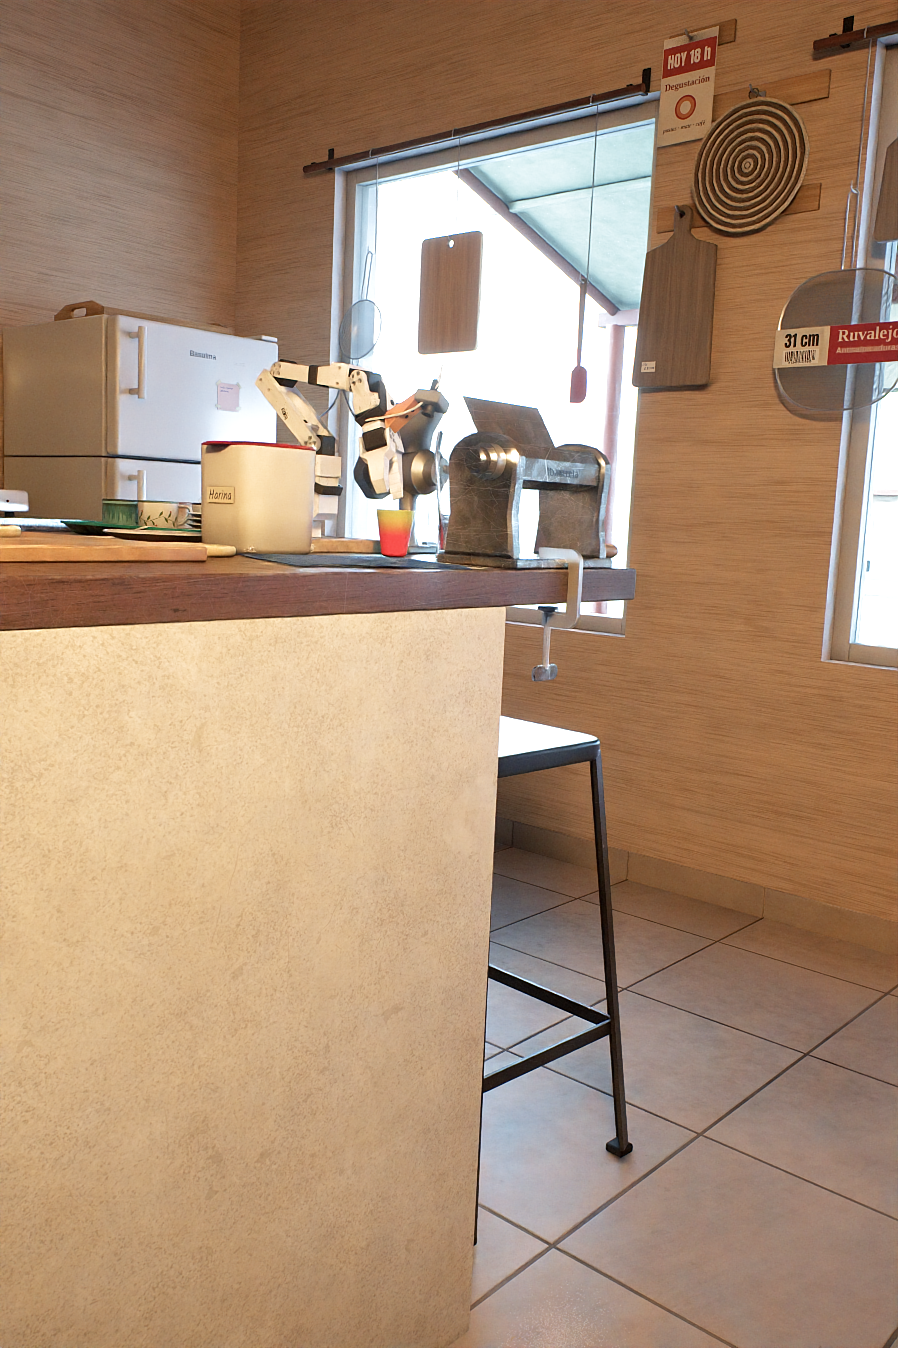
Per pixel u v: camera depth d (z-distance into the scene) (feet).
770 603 9.214
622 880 10.266
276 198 12.721
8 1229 2.917
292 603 3.370
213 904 3.287
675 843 9.957
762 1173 5.709
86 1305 3.127
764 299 9.061
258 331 13.085
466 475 4.303
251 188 12.984
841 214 8.614
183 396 10.406
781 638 9.174
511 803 11.136
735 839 9.573
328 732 3.545
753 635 9.331
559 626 4.444
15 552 3.201
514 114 10.518
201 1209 3.395
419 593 3.778
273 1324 3.685
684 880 9.903
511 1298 4.715
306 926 3.576
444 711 3.947
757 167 8.839
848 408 8.429
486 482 4.242
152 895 3.123
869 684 8.732
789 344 8.685
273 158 12.706
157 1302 3.313
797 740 9.147
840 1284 4.898
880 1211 5.444
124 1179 3.171
